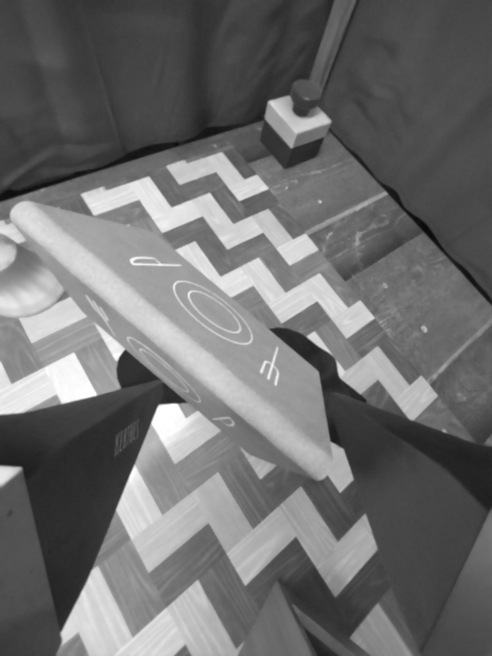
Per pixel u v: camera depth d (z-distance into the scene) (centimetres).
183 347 7.2
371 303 33.1
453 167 32.7
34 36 21.2
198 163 35.6
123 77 27.7
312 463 7.1
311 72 38.5
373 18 31.8
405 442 5.3
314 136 35.7
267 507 23.6
